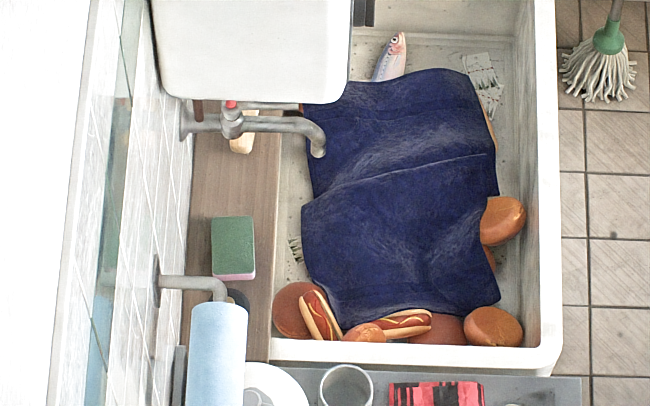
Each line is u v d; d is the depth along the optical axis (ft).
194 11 6.482
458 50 10.310
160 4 6.465
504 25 10.224
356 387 8.442
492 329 9.311
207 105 9.159
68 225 4.871
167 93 7.503
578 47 12.550
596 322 11.843
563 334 11.802
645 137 12.468
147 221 6.903
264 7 6.440
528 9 9.810
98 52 5.257
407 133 9.889
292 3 6.407
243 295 8.672
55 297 4.765
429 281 9.582
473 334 9.291
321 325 9.314
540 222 8.965
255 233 8.845
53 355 4.702
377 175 9.680
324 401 8.164
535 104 9.335
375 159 9.764
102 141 5.438
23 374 4.284
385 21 10.240
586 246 12.098
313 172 9.873
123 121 5.971
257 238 8.833
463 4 10.038
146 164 6.779
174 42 6.695
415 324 9.320
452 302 9.525
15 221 4.107
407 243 9.643
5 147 3.942
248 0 6.399
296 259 9.712
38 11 4.300
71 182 4.929
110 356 5.840
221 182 8.966
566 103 12.580
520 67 10.087
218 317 7.136
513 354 8.650
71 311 4.904
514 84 10.214
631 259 12.050
